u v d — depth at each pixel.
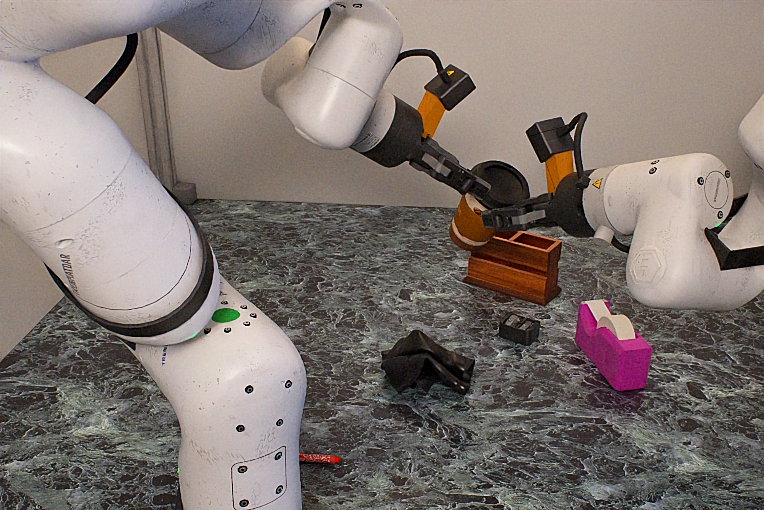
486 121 1.510
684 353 1.088
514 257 1.218
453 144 1.535
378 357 1.076
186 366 0.529
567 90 1.470
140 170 0.451
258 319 0.556
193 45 0.567
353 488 0.838
